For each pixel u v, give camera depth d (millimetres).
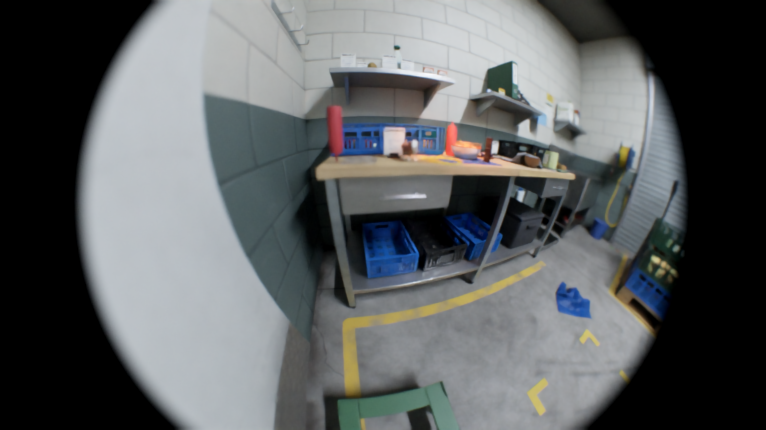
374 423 299
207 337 148
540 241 1072
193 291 159
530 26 730
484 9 689
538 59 919
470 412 291
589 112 1103
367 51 842
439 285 1032
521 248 1029
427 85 890
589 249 1025
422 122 1126
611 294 459
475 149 650
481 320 733
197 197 207
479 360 516
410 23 766
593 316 425
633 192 624
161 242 116
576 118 1109
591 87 908
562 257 1050
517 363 432
